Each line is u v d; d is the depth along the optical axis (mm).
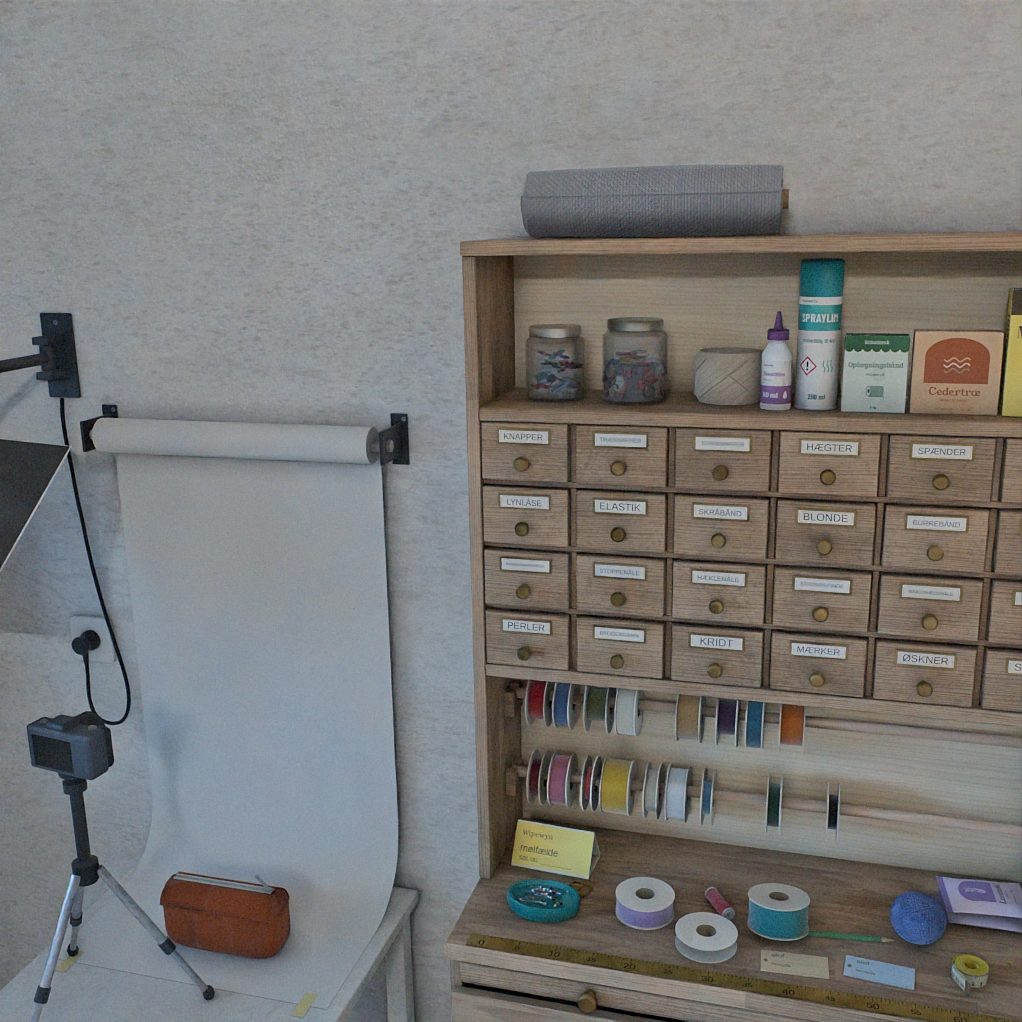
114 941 1785
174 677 1922
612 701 1638
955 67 1401
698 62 1481
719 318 1537
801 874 1645
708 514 1423
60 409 1869
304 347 1737
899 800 1635
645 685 1504
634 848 1720
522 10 1526
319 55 1618
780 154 1481
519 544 1517
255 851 1939
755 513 1407
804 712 1542
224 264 1740
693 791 1638
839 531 1384
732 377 1429
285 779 1910
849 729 1550
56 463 1610
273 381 1766
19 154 1791
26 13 1727
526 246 1395
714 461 1406
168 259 1764
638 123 1521
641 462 1432
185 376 1807
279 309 1733
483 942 1499
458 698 1814
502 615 1538
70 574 1966
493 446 1481
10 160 1798
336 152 1647
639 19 1488
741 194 1365
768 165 1380
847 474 1365
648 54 1496
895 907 1485
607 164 1545
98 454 1889
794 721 1550
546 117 1552
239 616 1855
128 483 1851
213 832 1967
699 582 1448
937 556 1338
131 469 1843
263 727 1897
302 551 1792
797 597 1419
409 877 1926
